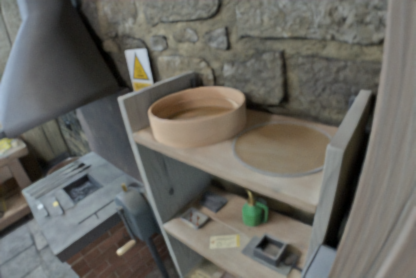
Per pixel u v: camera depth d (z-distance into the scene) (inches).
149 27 38.19
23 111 35.33
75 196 64.47
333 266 5.54
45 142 114.90
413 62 2.73
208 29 31.02
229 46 30.11
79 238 48.13
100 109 60.05
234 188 43.36
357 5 18.29
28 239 84.77
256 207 34.44
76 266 49.37
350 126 15.20
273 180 18.77
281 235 33.38
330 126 25.26
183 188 39.86
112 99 52.51
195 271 47.32
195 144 24.63
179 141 24.77
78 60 43.81
